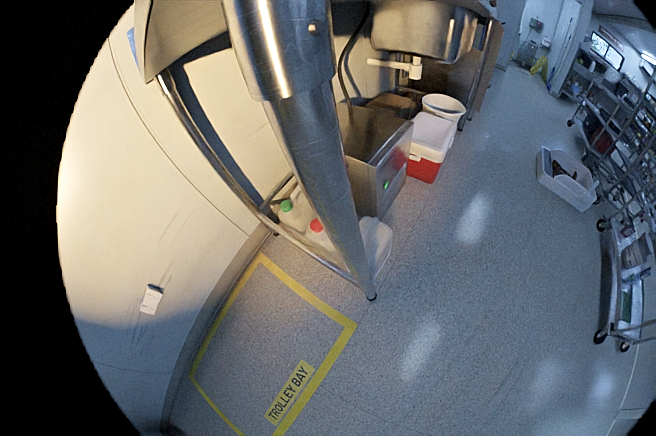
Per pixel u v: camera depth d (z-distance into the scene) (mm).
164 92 195
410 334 679
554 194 1056
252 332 641
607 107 2340
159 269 356
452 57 560
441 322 700
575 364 487
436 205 988
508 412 443
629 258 518
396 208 976
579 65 1526
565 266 790
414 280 794
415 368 605
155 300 319
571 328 605
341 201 144
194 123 328
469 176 1099
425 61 1179
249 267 796
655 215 380
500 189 1056
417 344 657
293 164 104
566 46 1526
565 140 1474
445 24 451
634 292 449
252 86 57
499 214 965
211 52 276
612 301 615
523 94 1998
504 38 2041
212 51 277
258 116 568
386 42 609
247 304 704
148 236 303
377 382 576
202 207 499
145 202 275
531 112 1697
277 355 604
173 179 357
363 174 638
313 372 583
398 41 586
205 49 252
